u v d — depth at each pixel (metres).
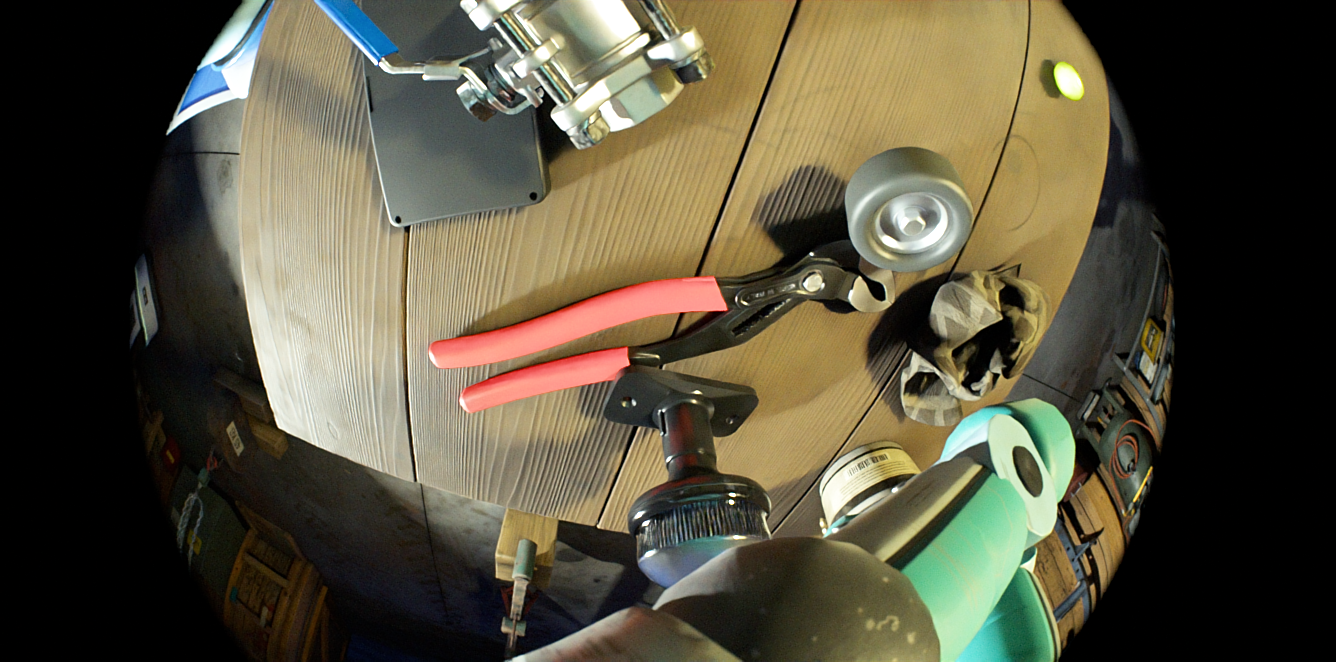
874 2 0.136
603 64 0.113
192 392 1.253
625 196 0.186
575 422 0.253
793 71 0.157
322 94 0.145
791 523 0.322
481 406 0.227
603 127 0.125
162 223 0.769
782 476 0.287
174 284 0.936
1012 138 0.164
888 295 0.203
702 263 0.205
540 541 1.306
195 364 1.160
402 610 2.313
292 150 0.156
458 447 0.263
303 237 0.183
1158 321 1.055
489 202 0.171
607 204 0.187
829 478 0.280
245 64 0.221
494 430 0.255
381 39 0.104
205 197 0.802
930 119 0.165
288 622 1.526
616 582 1.883
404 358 0.227
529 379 0.219
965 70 0.148
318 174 0.166
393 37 0.128
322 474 1.482
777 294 0.199
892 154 0.146
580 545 1.687
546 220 0.190
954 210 0.140
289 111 0.145
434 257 0.196
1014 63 0.140
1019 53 0.135
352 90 0.147
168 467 1.295
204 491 1.541
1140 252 1.002
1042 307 0.184
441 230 0.189
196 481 1.532
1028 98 0.149
